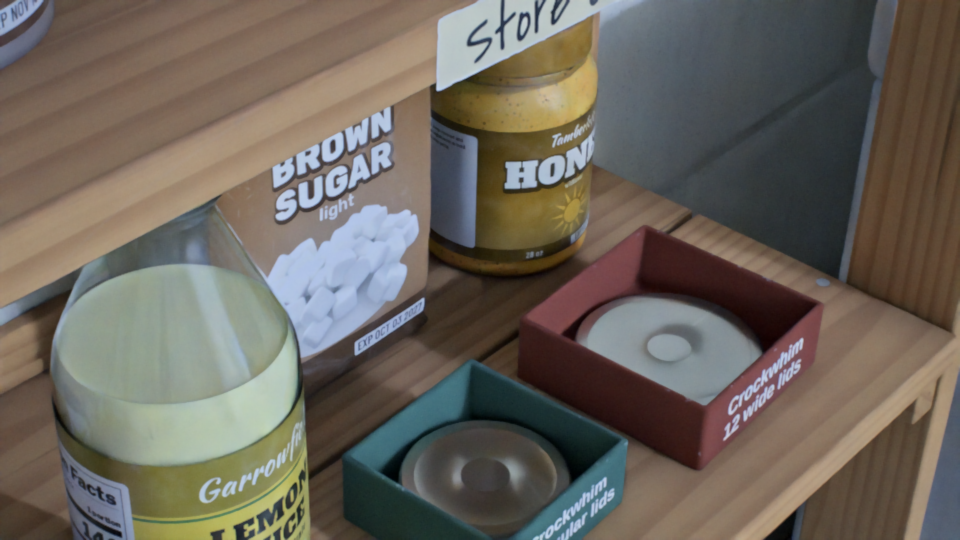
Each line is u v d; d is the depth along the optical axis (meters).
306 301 0.721
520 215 0.810
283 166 0.676
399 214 0.744
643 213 0.886
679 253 0.809
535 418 0.719
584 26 0.778
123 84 0.380
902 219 0.804
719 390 0.753
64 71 0.384
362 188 0.716
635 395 0.730
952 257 0.794
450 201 0.816
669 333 0.784
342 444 0.736
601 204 0.892
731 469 0.729
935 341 0.804
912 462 0.865
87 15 0.406
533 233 0.818
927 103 0.768
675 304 0.803
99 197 0.349
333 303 0.735
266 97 0.377
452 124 0.791
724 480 0.723
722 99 1.169
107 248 0.357
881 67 0.901
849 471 0.897
